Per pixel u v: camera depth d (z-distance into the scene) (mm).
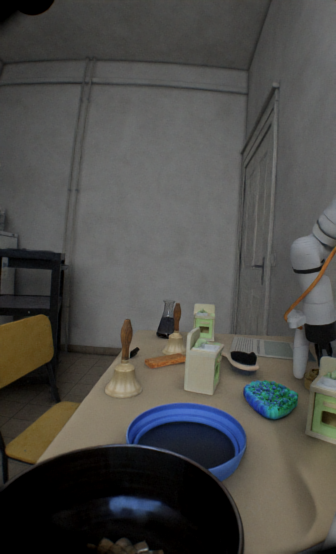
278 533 251
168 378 669
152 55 2856
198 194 2978
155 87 2968
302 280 621
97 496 259
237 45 2647
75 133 2846
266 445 421
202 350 611
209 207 2984
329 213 557
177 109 2980
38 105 2878
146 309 2920
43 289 2851
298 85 1448
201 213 2977
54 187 2878
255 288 2177
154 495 268
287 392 564
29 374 1773
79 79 2874
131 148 2940
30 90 2873
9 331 817
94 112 2919
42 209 2865
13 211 2843
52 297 1779
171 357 780
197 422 473
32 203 2859
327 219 560
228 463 332
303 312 641
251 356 734
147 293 2924
